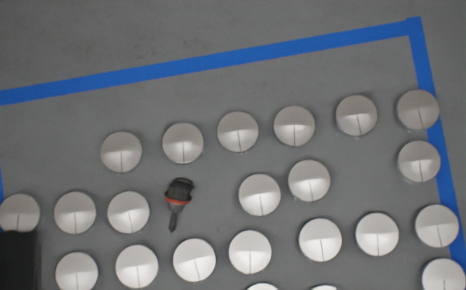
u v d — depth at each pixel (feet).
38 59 3.271
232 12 3.290
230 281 3.084
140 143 3.142
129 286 3.036
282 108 3.157
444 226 3.050
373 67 3.232
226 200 3.144
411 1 3.281
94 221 3.090
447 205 3.119
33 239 3.045
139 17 3.295
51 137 3.208
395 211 3.120
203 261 3.047
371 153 3.166
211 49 3.262
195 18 3.289
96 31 3.288
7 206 3.105
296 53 3.250
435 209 3.063
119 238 3.125
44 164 3.188
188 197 3.081
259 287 3.024
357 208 3.126
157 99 3.227
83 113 3.223
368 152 3.167
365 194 3.136
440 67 3.226
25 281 3.019
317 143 3.178
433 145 3.165
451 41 3.245
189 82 3.238
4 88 3.251
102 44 3.277
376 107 3.200
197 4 3.300
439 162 3.097
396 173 3.148
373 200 3.130
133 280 3.040
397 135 3.177
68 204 3.101
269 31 3.271
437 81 3.215
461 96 3.201
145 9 3.301
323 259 3.039
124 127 3.209
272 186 3.096
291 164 3.165
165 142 3.138
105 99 3.232
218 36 3.272
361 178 3.148
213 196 3.148
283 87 3.225
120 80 3.245
